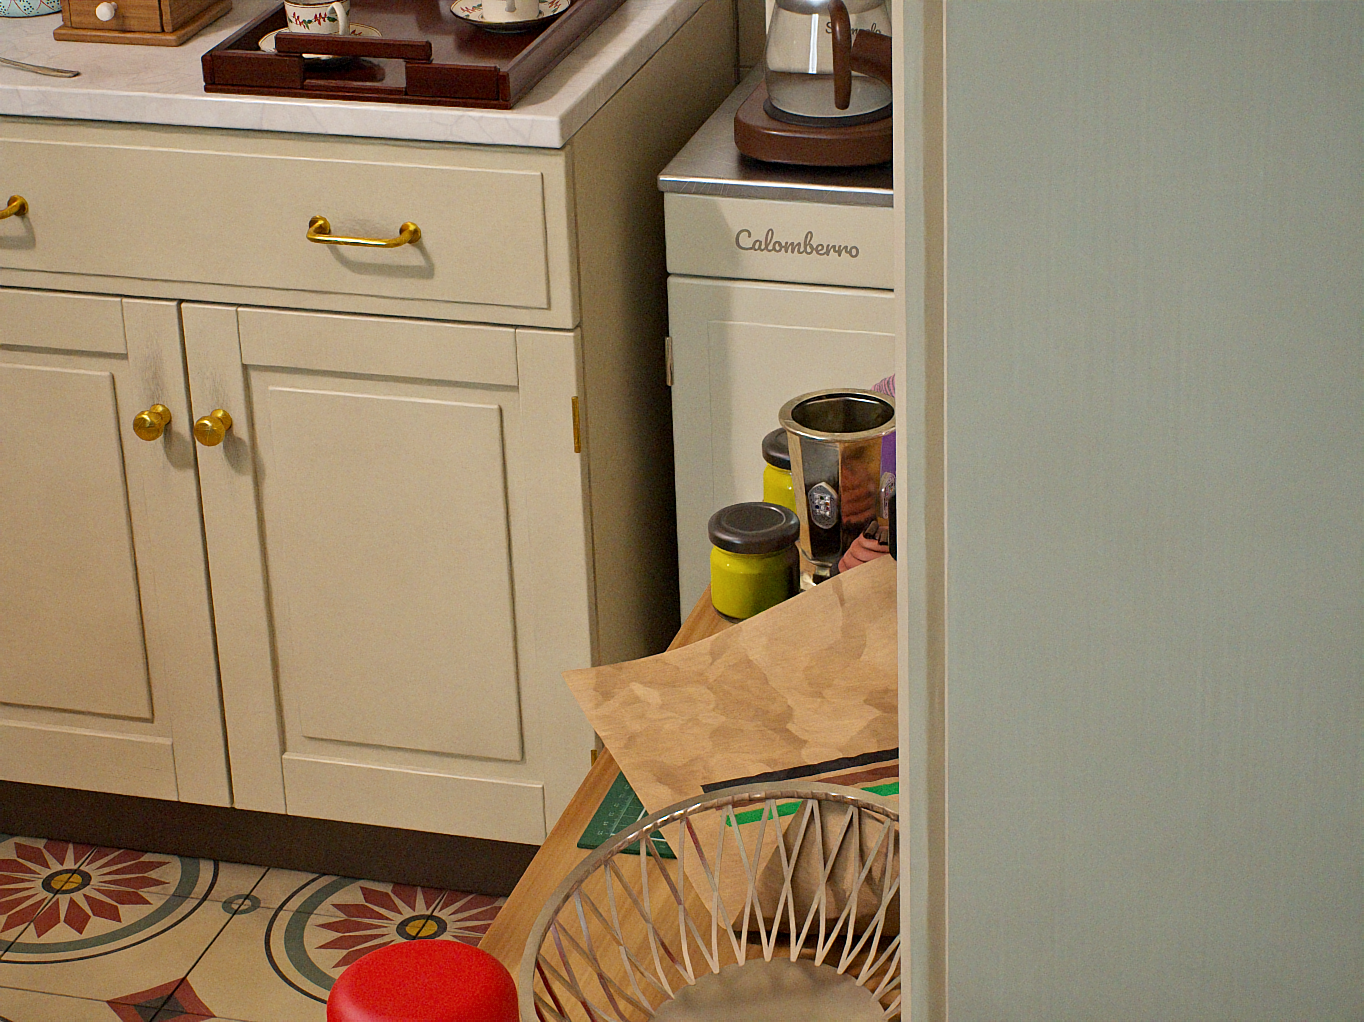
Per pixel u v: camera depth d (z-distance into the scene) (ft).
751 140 10.092
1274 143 2.760
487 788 10.691
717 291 10.211
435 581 10.427
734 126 10.200
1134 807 3.064
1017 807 3.100
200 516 10.580
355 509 10.400
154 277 10.228
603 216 10.063
